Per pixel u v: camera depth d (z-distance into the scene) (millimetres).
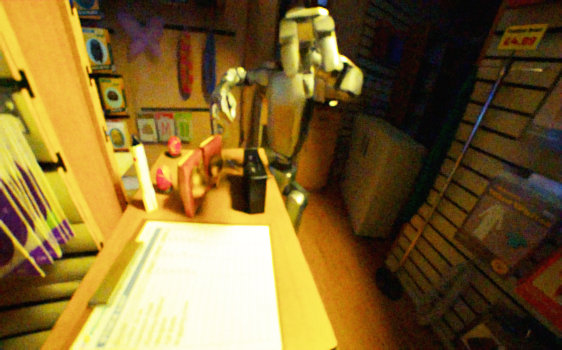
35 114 168
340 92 404
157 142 1537
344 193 2015
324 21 217
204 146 397
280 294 268
